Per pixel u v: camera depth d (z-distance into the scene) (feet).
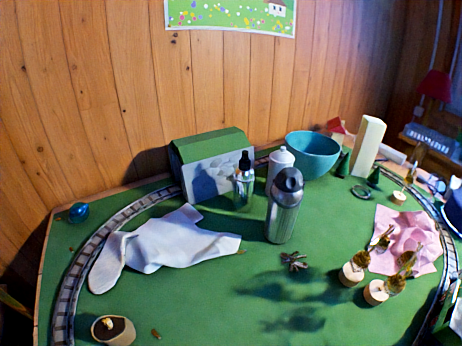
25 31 0.825
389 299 0.897
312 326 0.856
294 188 1.091
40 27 0.885
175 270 1.181
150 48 1.467
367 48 2.977
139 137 1.835
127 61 1.425
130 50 1.389
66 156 1.507
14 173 1.246
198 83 1.873
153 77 1.618
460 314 0.468
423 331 0.650
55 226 1.399
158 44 1.484
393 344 0.662
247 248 1.338
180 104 1.893
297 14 1.961
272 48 2.066
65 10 0.929
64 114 1.339
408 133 3.134
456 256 0.987
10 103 1.004
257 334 0.847
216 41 1.725
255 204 1.725
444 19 2.356
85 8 1.009
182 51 1.625
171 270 1.179
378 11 2.620
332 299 0.976
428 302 0.796
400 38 3.517
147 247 1.183
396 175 2.028
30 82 1.044
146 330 0.837
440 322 0.544
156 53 1.518
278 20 1.891
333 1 2.071
